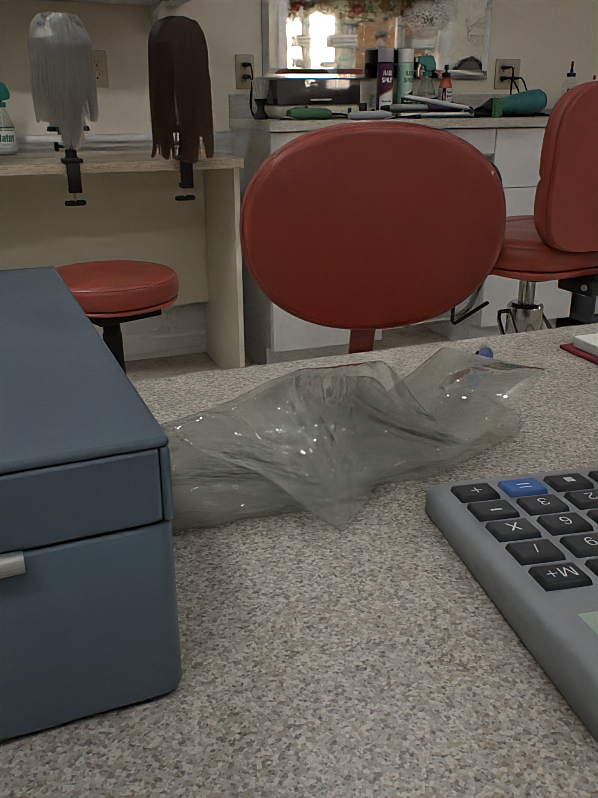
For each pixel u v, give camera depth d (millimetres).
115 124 2670
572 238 1999
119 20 2570
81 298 1788
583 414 444
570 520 299
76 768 210
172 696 236
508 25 3075
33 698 214
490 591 277
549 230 1963
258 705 232
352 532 324
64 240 2638
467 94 3086
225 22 2691
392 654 253
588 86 1868
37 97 2057
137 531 211
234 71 2755
